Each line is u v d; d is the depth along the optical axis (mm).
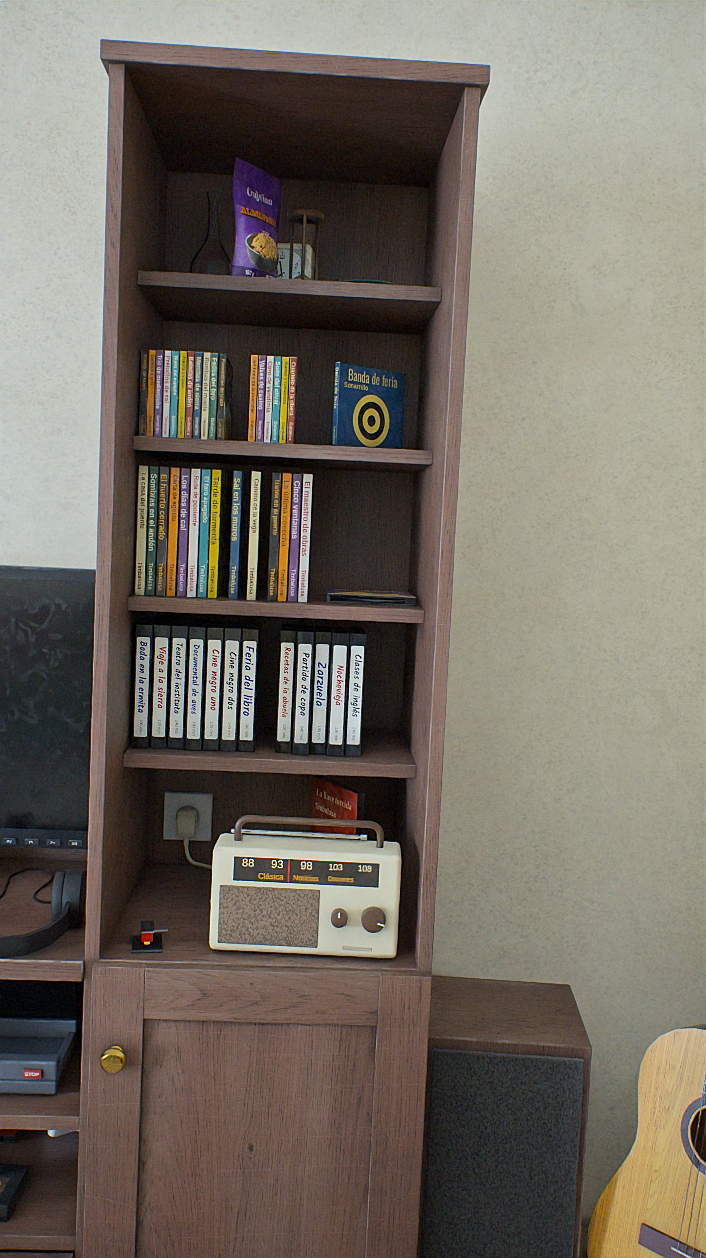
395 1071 1567
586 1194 2103
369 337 1933
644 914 2061
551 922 2056
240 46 1903
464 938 2052
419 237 1922
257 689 1763
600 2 1919
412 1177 1581
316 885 1583
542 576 2000
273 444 1652
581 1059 1722
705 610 2017
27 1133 1843
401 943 1667
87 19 1891
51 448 1949
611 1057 2082
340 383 1699
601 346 1969
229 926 1588
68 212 1916
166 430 1670
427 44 1915
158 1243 1584
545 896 2051
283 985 1550
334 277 1922
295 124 1644
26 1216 1629
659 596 2011
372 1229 1585
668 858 2054
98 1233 1571
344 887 1583
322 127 1651
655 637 2018
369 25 1908
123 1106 1556
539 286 1956
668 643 2019
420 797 1631
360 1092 1576
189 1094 1567
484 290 1953
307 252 1818
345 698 1729
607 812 2042
